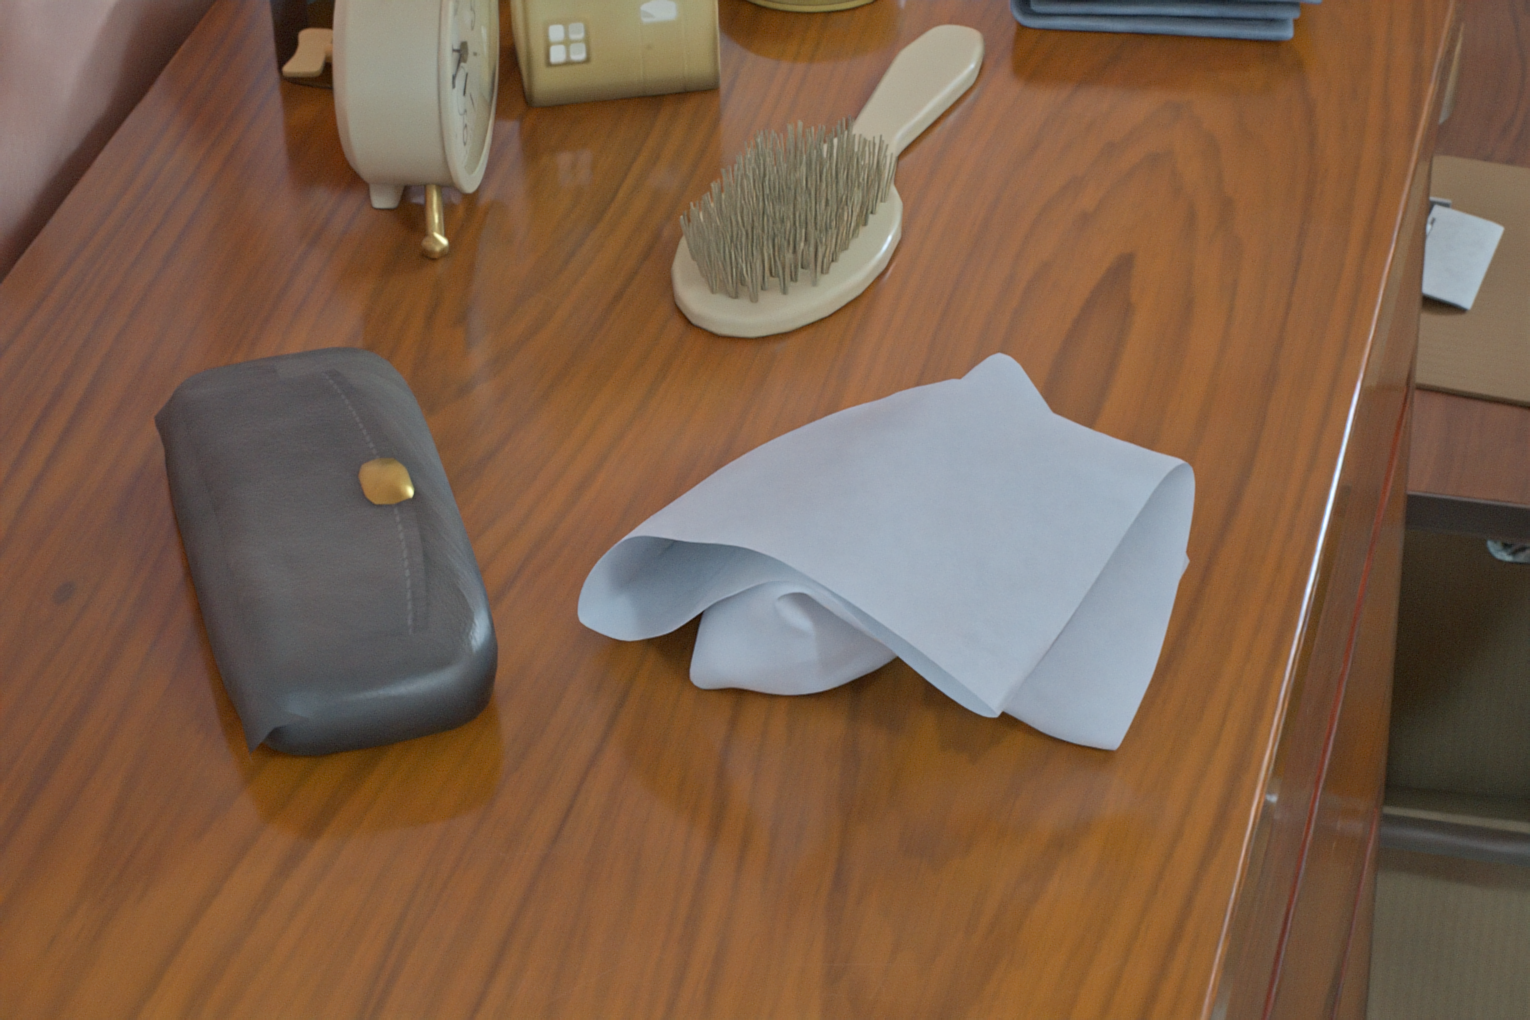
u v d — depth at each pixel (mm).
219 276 1411
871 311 1378
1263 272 1390
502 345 1369
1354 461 1332
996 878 1135
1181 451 1304
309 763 1187
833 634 1177
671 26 1489
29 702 1216
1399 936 2485
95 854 1157
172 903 1138
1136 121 1477
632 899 1133
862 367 1350
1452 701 2926
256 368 1306
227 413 1279
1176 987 1096
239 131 1494
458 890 1138
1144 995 1093
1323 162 1449
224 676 1196
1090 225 1419
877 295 1386
